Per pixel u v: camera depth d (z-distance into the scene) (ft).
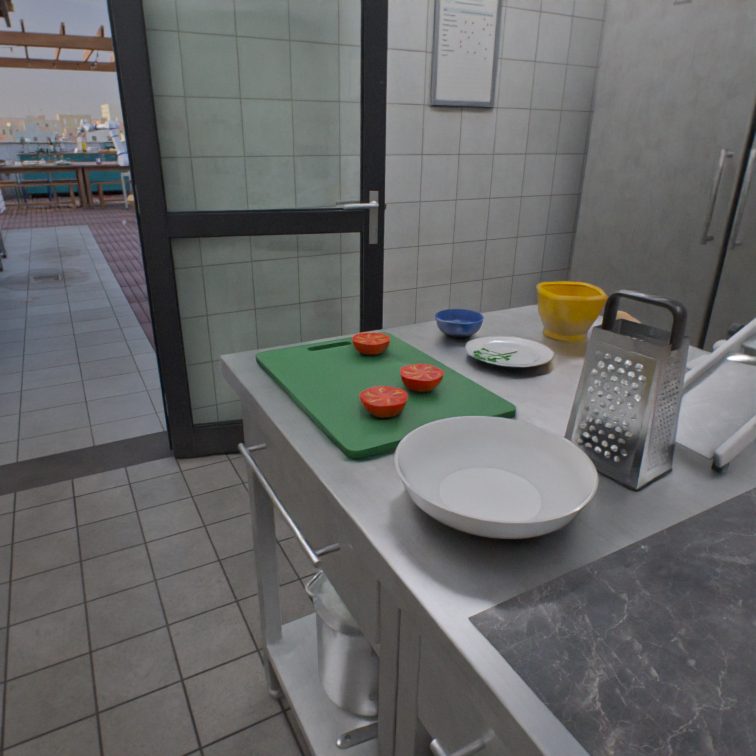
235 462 7.935
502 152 8.917
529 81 8.699
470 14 7.849
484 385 3.124
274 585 4.182
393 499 2.144
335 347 3.531
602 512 2.079
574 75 9.053
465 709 1.754
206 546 6.319
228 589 5.726
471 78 8.196
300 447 2.491
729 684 1.420
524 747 1.330
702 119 7.016
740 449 2.330
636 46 7.602
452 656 1.562
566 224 10.078
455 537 1.944
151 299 7.385
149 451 8.183
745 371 2.602
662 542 1.922
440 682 1.871
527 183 9.357
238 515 6.838
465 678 1.520
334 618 3.652
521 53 8.465
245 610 5.476
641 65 7.589
